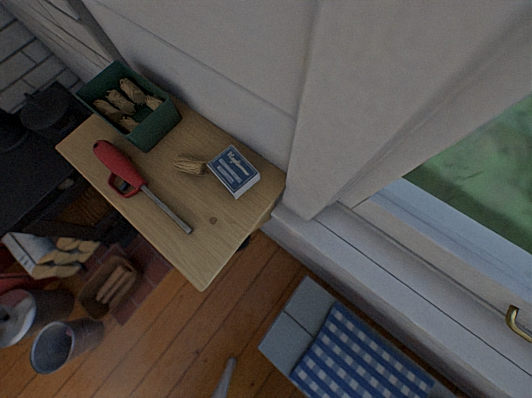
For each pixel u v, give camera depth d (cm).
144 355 111.1
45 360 98.3
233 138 33.1
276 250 124.3
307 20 11.2
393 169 22.7
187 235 28.6
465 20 6.4
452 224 36.3
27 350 115.7
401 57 8.3
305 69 13.8
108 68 33.1
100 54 38.2
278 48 13.9
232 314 114.6
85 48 42.4
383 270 35.3
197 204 29.9
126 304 119.4
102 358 112.0
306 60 13.2
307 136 16.9
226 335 111.6
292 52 13.4
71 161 33.7
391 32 7.9
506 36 9.4
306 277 76.6
